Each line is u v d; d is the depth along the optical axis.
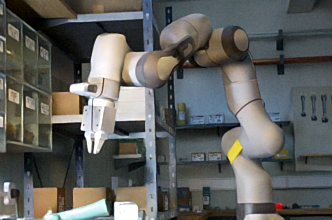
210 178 6.640
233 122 6.676
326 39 6.678
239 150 2.378
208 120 6.542
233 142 2.409
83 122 1.998
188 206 6.161
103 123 1.946
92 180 4.383
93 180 4.413
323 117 6.538
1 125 2.213
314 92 6.606
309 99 6.603
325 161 6.530
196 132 6.698
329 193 6.526
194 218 4.940
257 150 2.324
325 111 6.546
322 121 6.570
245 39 2.288
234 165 2.401
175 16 6.836
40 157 3.267
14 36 2.445
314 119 6.579
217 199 6.614
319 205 6.308
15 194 2.766
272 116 6.488
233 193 6.606
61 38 3.428
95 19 2.979
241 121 2.356
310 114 6.588
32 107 2.624
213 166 6.650
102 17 2.978
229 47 2.266
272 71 6.693
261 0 6.775
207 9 6.814
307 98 6.606
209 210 6.118
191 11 6.827
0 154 2.727
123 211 2.069
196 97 6.734
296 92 6.621
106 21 3.114
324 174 6.548
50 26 2.916
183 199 6.325
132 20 3.108
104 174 4.774
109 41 1.976
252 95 2.365
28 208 2.916
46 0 2.647
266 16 6.754
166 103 6.754
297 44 6.698
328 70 6.646
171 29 2.184
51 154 3.458
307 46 6.688
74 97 3.017
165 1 6.852
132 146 5.096
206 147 6.675
